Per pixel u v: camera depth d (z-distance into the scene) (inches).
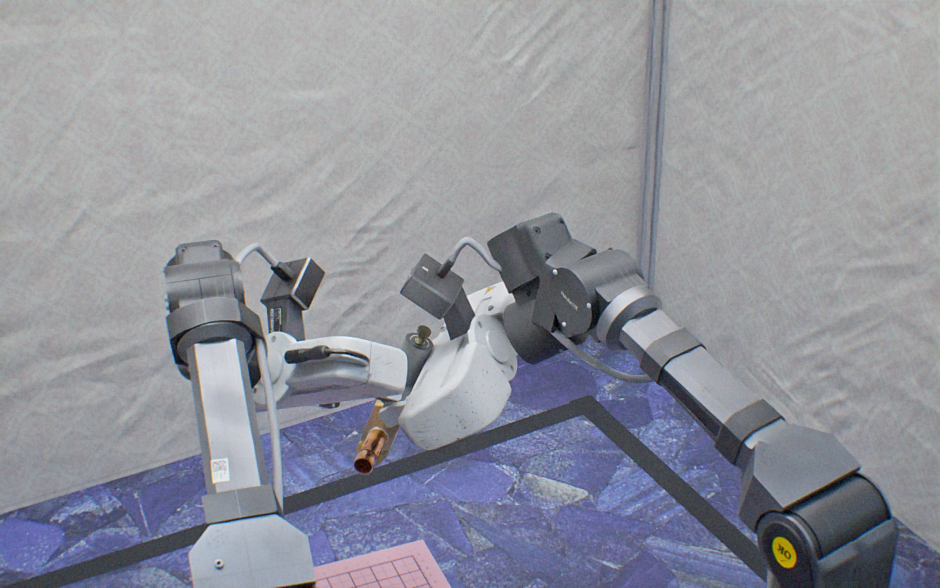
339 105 66.09
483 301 52.05
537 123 72.24
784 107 66.23
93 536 65.24
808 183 66.11
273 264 47.74
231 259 46.92
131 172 62.29
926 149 58.58
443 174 70.76
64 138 59.96
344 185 68.18
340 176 67.84
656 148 76.08
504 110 70.87
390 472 69.65
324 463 70.26
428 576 63.06
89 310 64.23
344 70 65.40
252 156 65.00
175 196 63.92
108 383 66.43
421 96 68.11
